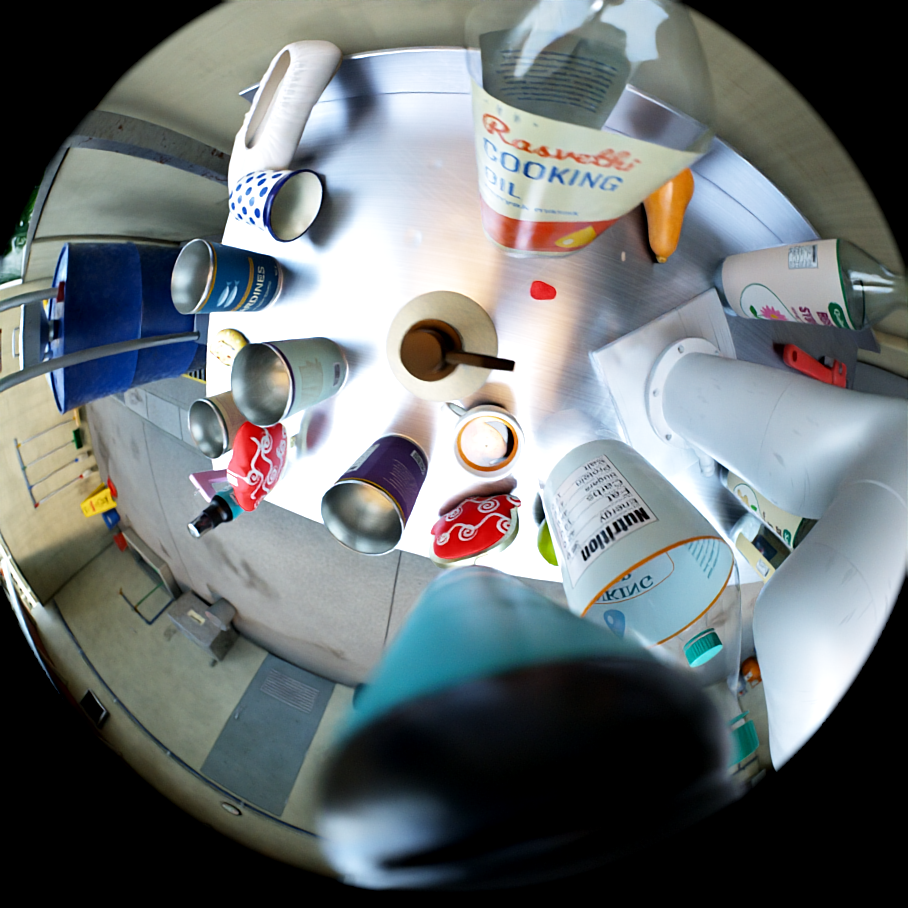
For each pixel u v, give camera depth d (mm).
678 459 281
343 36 98
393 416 317
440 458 325
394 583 1546
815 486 74
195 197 516
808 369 201
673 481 301
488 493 331
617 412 282
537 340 277
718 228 202
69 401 329
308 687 2076
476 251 258
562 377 284
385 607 1633
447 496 338
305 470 353
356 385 311
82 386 367
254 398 243
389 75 162
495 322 277
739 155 106
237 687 1664
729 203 185
